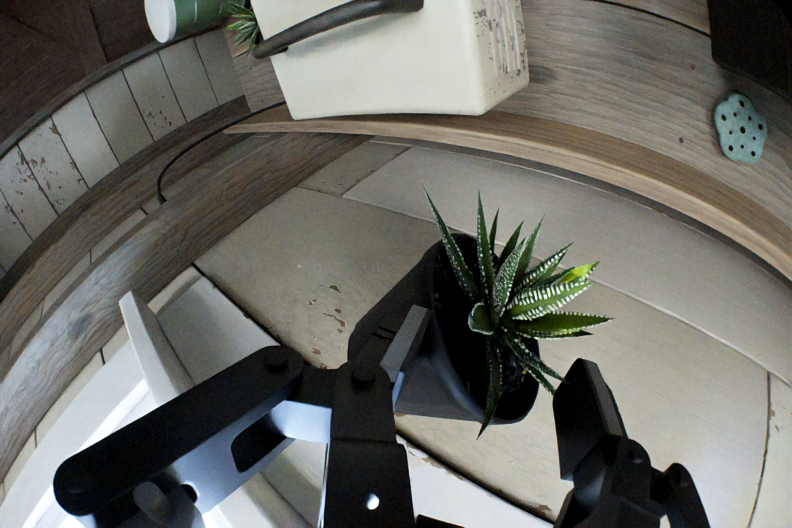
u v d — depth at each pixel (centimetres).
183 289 35.2
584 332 12.6
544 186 35.1
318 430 6.3
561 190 33.9
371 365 6.7
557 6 15.9
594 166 18.7
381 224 35.3
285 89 26.8
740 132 8.8
